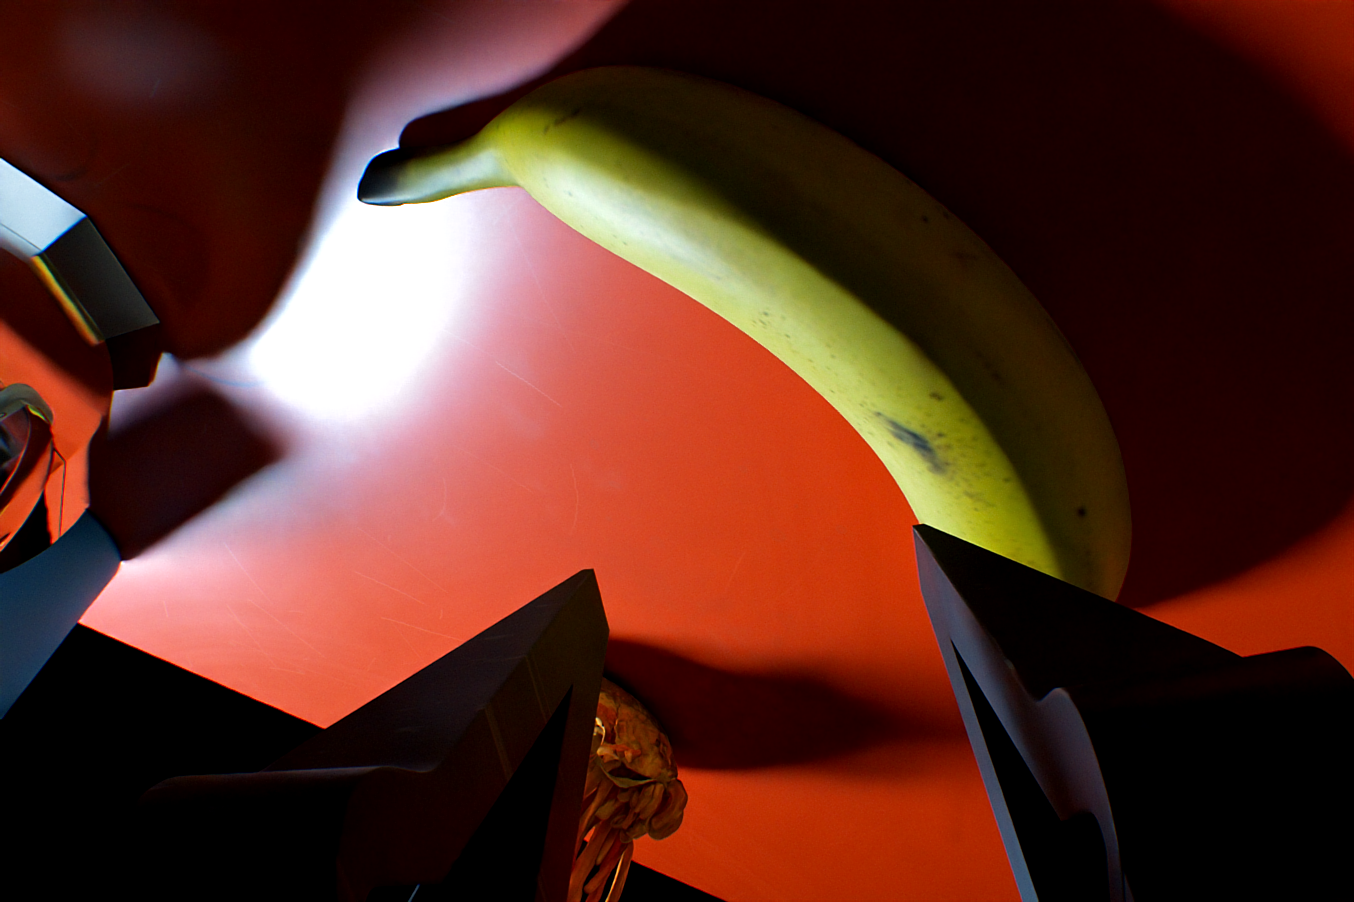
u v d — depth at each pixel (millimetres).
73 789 3825
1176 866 91
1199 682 96
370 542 405
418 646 442
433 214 288
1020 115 212
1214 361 230
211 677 543
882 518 296
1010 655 121
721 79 232
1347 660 267
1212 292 220
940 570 148
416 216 291
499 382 320
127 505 460
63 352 328
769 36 222
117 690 3357
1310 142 195
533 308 296
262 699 537
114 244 349
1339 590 254
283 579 449
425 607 420
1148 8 192
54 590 455
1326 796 89
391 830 108
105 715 3550
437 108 265
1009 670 119
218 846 102
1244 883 88
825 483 296
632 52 236
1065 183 218
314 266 319
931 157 225
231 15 271
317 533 415
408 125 272
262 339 351
